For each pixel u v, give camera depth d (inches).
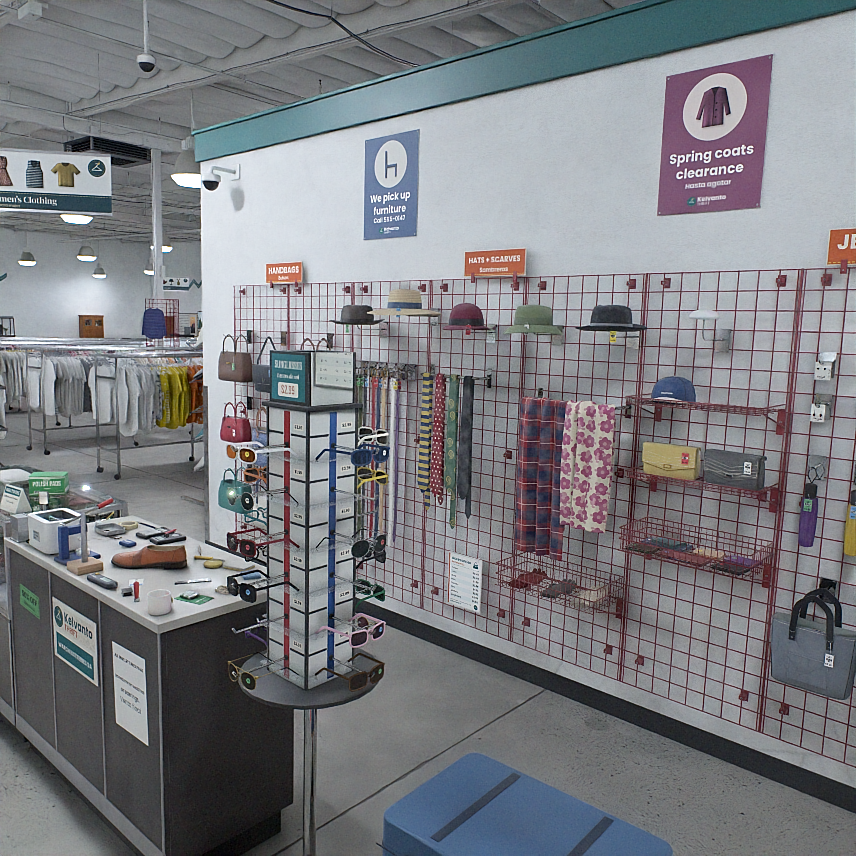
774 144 111.59
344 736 128.91
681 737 129.27
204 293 218.30
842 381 108.09
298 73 385.73
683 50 119.48
